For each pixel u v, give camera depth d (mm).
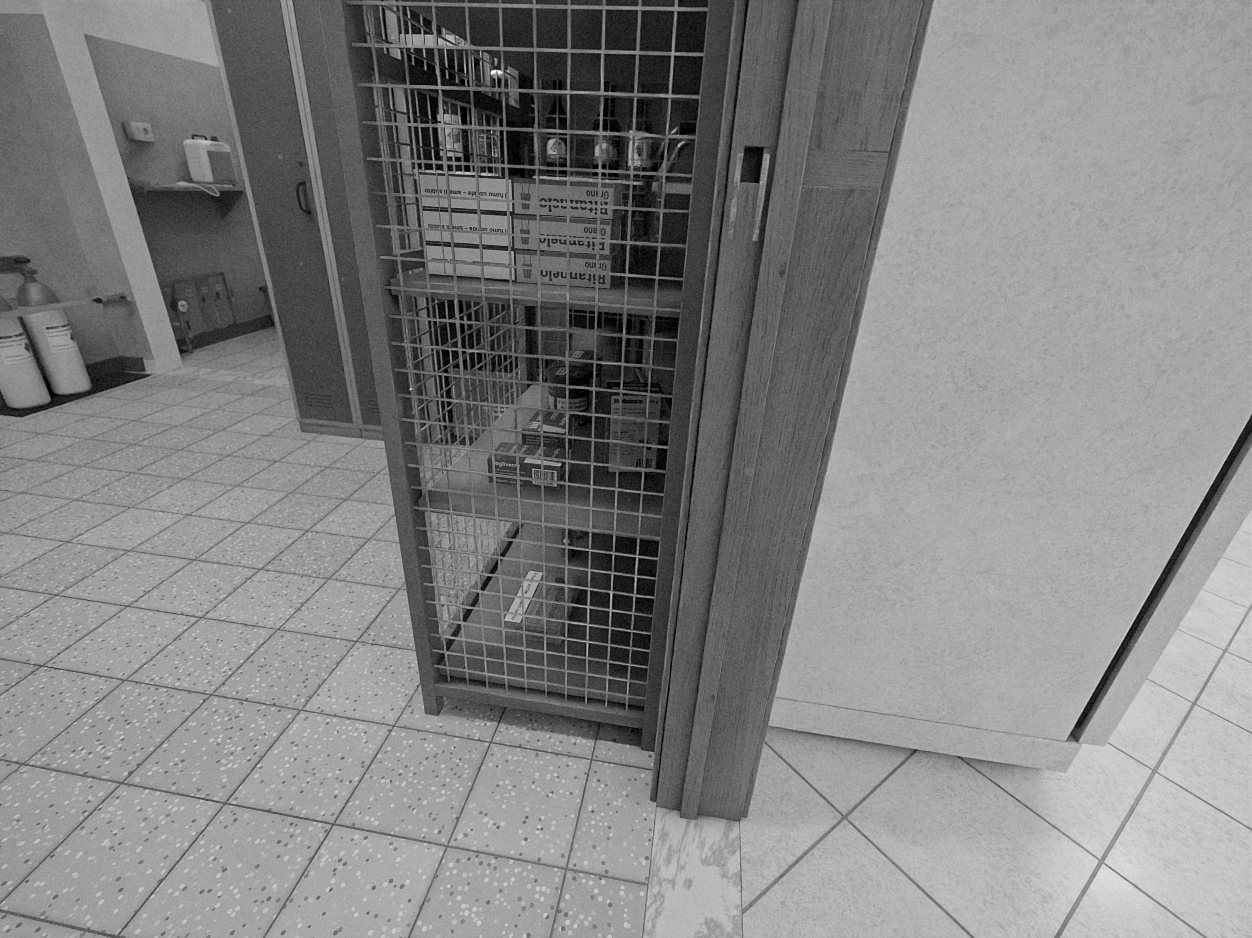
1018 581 942
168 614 1413
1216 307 733
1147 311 746
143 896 870
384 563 1640
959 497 895
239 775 1050
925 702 1079
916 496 904
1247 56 627
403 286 815
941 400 835
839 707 1119
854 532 948
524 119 1316
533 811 1017
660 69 1106
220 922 845
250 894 879
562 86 2170
